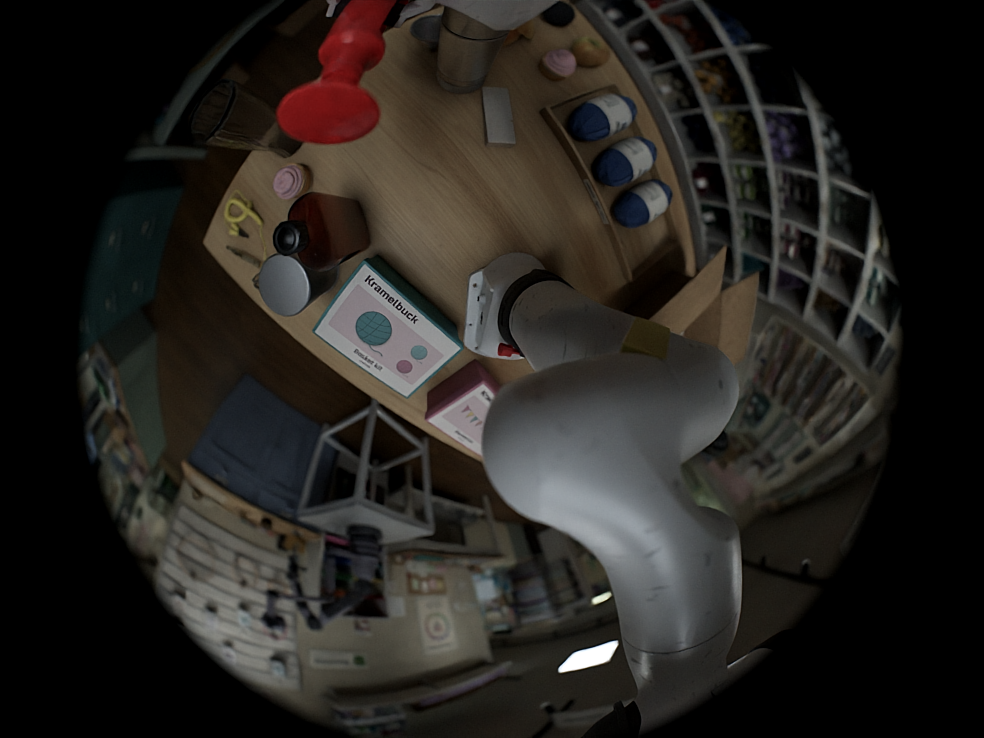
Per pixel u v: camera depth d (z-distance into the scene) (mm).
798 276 588
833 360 439
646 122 284
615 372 129
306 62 324
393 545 1348
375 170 279
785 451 1146
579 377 129
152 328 578
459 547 1612
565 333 229
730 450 2459
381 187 297
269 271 224
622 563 92
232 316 895
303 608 429
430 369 395
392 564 1422
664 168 347
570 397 119
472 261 398
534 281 295
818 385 633
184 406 994
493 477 128
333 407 1407
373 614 842
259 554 643
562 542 3995
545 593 2527
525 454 108
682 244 463
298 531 817
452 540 2179
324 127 72
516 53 194
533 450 106
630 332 169
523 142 300
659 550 79
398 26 54
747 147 501
